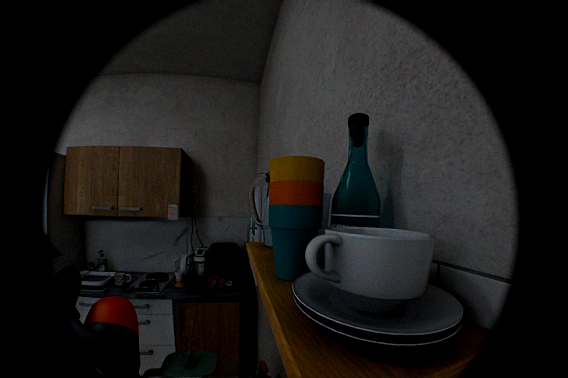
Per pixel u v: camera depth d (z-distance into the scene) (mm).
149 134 1856
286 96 937
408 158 263
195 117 1941
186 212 1928
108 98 1733
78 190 1473
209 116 1970
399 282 140
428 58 216
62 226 1457
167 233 1945
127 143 1815
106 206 1537
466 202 188
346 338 150
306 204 256
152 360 1459
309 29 634
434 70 211
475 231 178
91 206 1508
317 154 570
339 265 161
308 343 144
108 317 412
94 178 1500
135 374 451
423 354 127
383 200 312
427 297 181
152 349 1455
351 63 393
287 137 902
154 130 1864
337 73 454
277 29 1219
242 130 2050
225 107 1997
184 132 1929
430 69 217
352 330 138
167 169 1630
